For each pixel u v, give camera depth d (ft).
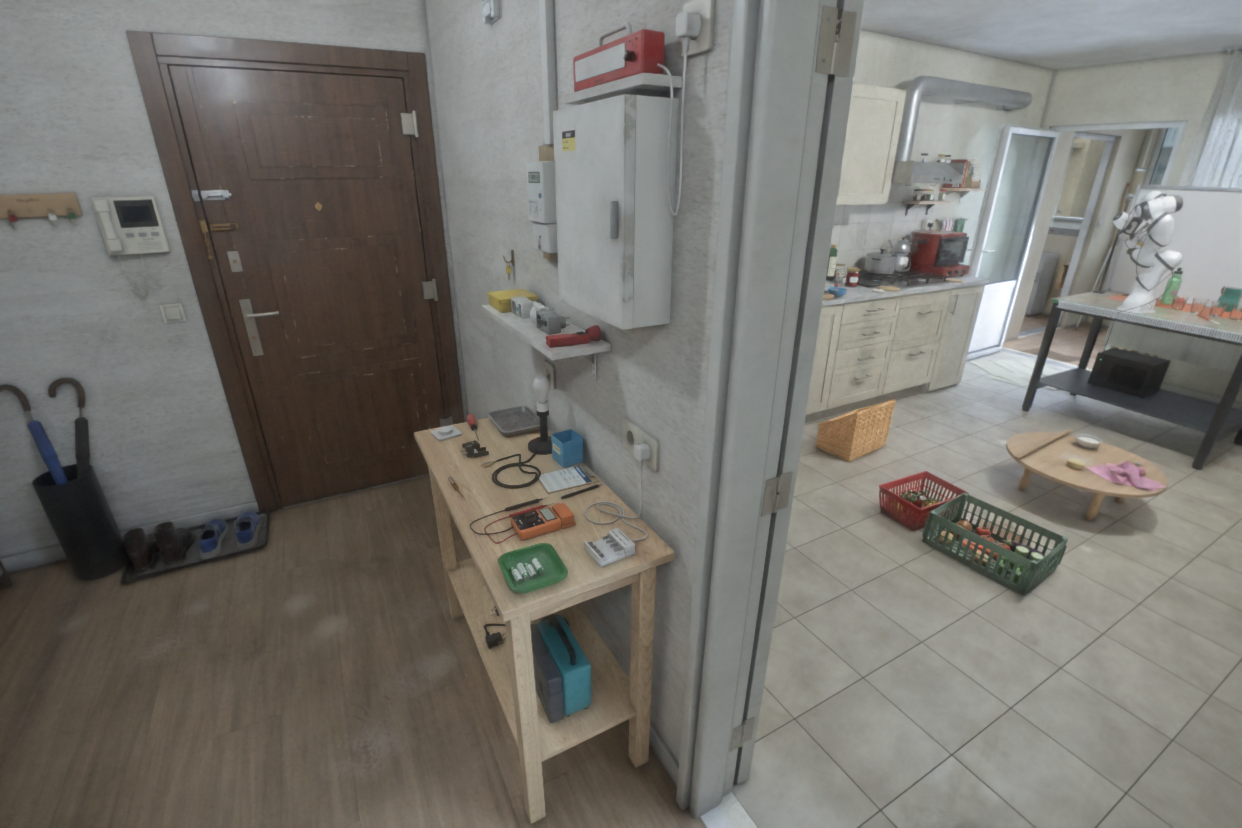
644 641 4.749
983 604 7.449
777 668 6.488
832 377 12.537
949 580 7.899
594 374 5.158
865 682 6.298
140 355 7.831
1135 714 5.855
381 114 8.240
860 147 11.655
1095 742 5.568
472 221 7.868
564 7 4.390
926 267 14.181
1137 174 19.868
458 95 7.357
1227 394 10.290
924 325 13.618
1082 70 15.072
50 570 7.962
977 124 14.805
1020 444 10.256
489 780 5.256
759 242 2.987
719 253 3.125
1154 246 10.986
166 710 5.884
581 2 4.147
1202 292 12.131
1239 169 12.301
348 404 9.463
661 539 4.488
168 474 8.517
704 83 3.136
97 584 7.706
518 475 5.431
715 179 3.211
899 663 6.543
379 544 8.647
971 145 14.981
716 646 4.121
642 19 3.527
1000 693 6.138
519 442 6.098
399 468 10.329
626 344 4.533
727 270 3.106
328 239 8.477
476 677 6.358
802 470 10.875
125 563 8.088
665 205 3.573
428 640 6.862
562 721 4.985
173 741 5.555
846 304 11.914
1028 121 15.849
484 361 8.733
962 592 7.667
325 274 8.614
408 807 5.013
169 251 7.556
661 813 4.985
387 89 8.175
